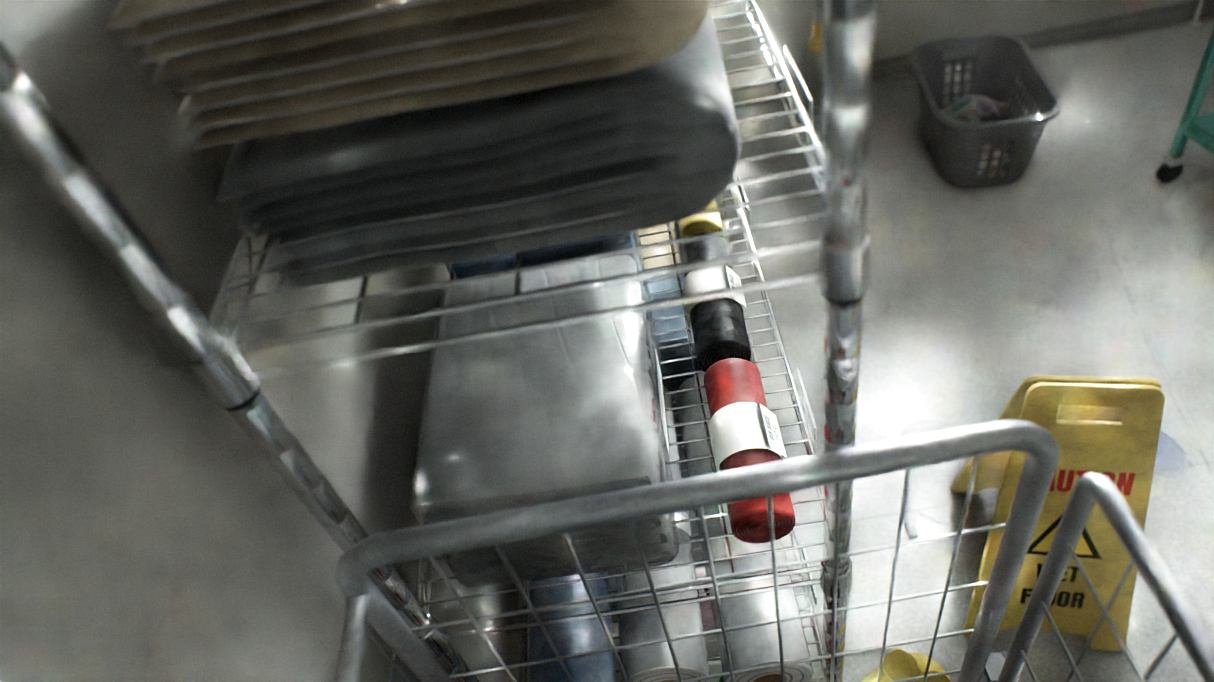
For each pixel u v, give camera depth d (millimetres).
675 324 1430
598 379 796
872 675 1534
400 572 886
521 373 819
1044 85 2513
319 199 520
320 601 699
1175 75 2866
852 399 603
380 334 954
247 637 584
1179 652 1585
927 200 2636
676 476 1294
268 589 623
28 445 422
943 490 1918
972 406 2065
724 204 1505
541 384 804
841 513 711
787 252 511
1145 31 3085
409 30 459
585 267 917
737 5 2931
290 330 734
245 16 440
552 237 544
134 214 541
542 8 449
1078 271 2313
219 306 576
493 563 822
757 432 844
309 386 751
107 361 492
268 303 702
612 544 805
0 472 402
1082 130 2745
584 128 489
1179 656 1580
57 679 414
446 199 534
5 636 389
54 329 454
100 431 475
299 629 657
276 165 508
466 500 741
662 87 480
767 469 571
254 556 612
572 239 542
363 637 601
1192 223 2363
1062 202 2520
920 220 2576
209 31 449
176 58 461
